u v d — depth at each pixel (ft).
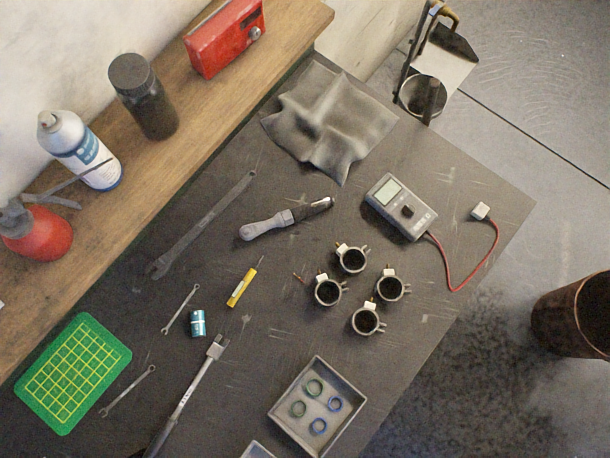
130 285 3.984
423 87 6.821
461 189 4.202
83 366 3.811
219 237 4.090
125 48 2.719
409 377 3.800
